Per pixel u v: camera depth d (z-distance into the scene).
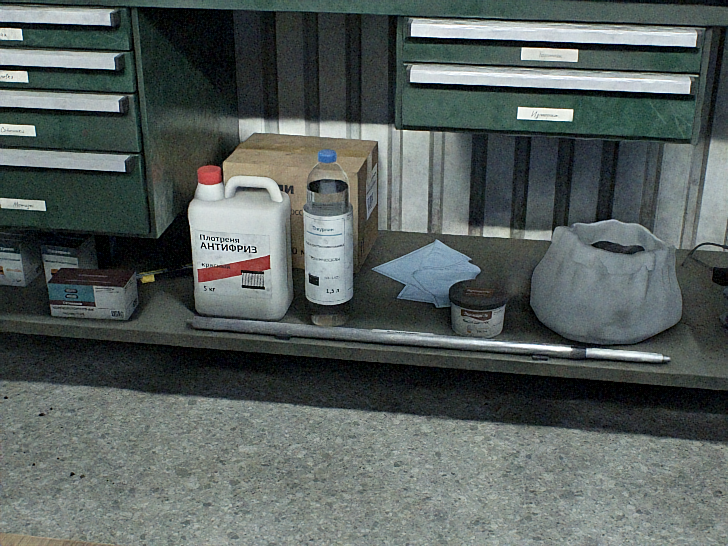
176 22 2.018
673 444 2.062
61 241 2.278
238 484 1.947
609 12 1.678
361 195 2.327
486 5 1.704
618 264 2.007
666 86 1.680
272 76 2.527
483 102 1.769
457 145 2.508
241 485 1.944
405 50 1.753
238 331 2.111
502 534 1.819
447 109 1.784
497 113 1.773
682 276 2.352
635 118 1.740
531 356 2.031
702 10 1.654
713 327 2.136
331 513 1.871
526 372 2.025
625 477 1.966
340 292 2.095
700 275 2.357
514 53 1.727
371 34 2.430
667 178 2.459
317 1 1.745
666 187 2.469
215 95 2.296
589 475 1.971
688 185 2.466
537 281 2.123
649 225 2.531
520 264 2.409
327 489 1.933
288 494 1.920
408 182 2.567
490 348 2.033
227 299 2.142
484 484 1.947
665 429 2.109
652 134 1.746
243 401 2.203
